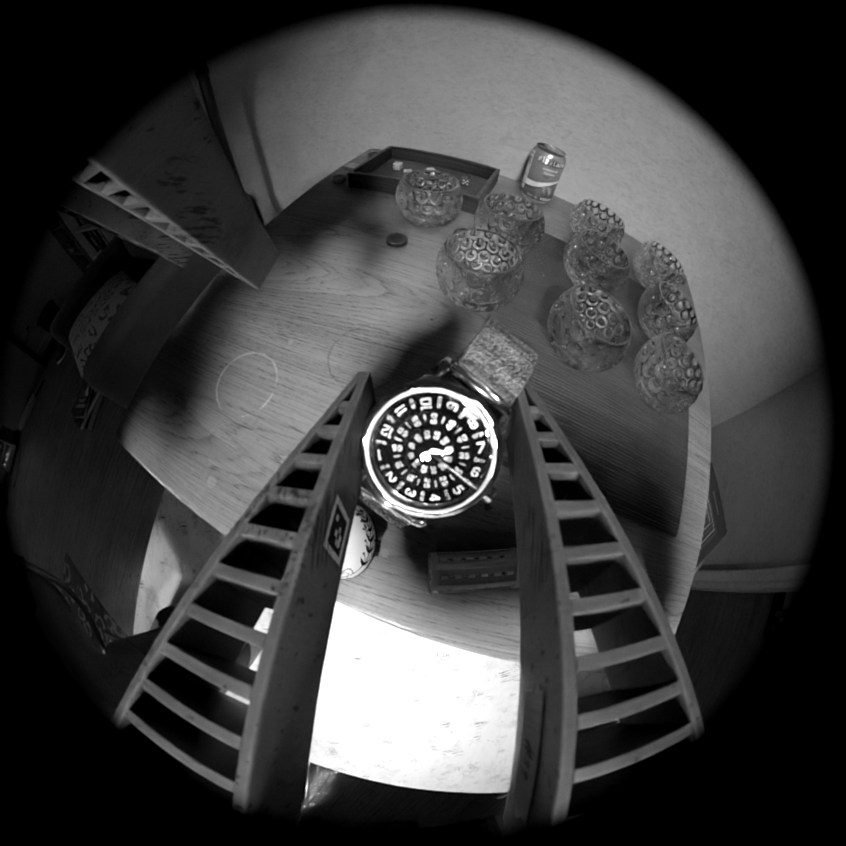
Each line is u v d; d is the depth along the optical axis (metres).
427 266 0.362
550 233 0.410
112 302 0.590
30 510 0.746
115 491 0.902
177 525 0.338
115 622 0.694
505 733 0.262
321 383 0.303
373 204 0.409
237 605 0.051
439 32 0.190
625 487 0.279
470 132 0.422
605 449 0.291
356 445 0.081
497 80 0.278
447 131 0.436
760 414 0.537
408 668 0.301
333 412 0.079
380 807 0.512
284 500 0.059
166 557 0.320
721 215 0.266
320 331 0.323
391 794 0.556
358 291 0.343
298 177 0.661
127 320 0.526
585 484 0.057
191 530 0.338
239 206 0.070
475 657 0.307
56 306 1.112
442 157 0.441
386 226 0.388
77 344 0.534
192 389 0.296
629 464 0.287
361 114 0.433
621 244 0.429
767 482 0.446
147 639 0.163
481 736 0.261
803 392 0.327
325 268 0.356
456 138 0.447
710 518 0.488
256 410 0.291
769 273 0.258
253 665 0.284
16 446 0.828
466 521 0.267
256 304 0.335
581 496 0.059
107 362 0.502
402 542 0.259
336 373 0.308
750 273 0.307
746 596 0.804
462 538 0.262
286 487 0.060
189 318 0.329
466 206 0.399
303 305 0.335
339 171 0.455
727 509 0.600
